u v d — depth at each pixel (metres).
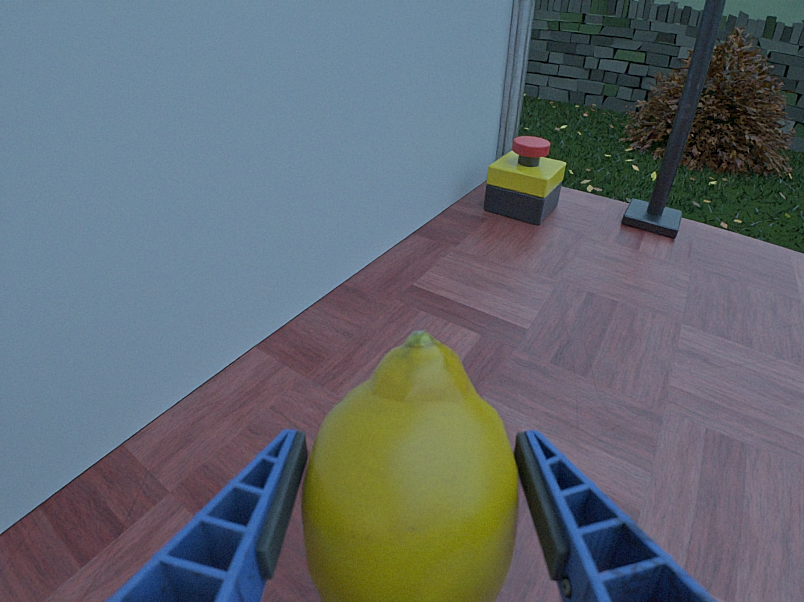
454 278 0.379
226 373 0.287
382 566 0.071
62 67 0.155
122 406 0.233
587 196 0.531
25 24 0.139
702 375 0.281
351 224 0.356
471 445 0.078
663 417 0.254
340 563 0.074
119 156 0.188
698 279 0.378
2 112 0.144
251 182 0.257
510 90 0.517
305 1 0.241
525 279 0.378
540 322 0.330
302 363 0.295
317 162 0.298
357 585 0.072
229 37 0.211
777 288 0.367
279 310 0.318
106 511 0.206
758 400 0.261
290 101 0.260
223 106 0.224
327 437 0.085
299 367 0.292
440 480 0.074
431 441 0.076
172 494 0.216
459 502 0.073
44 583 0.174
